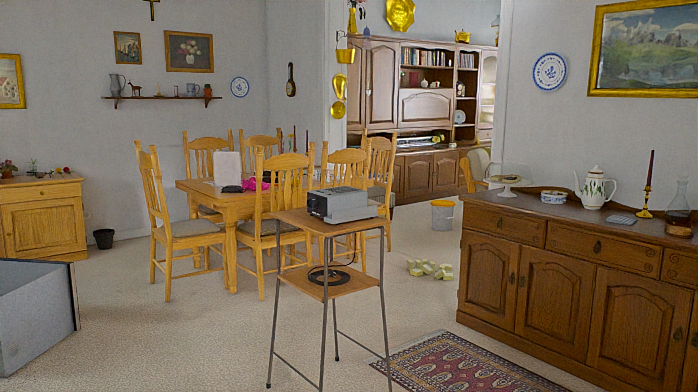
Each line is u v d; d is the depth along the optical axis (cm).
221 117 559.1
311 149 368.4
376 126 647.1
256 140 496.0
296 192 391.0
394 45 643.3
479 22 795.1
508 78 335.9
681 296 228.6
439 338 314.1
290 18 531.5
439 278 413.1
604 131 291.0
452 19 756.9
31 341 283.8
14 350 294.8
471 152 568.7
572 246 266.9
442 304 365.8
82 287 390.6
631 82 273.6
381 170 484.6
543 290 283.6
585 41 293.4
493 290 310.8
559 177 316.0
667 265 231.7
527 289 291.8
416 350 299.3
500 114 342.3
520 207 288.3
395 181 661.9
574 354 273.3
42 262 312.7
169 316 342.3
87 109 476.3
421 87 684.7
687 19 249.9
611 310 255.2
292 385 263.8
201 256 465.5
